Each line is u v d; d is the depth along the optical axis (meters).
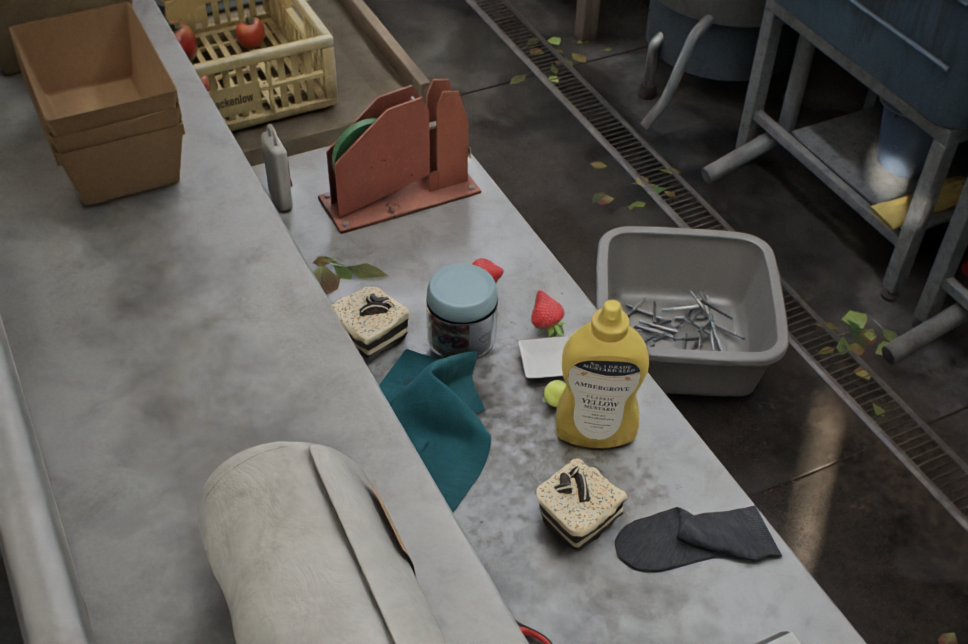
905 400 2.596
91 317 0.771
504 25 3.685
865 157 2.923
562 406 1.275
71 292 0.788
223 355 0.749
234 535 0.557
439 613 0.618
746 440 2.508
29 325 0.765
